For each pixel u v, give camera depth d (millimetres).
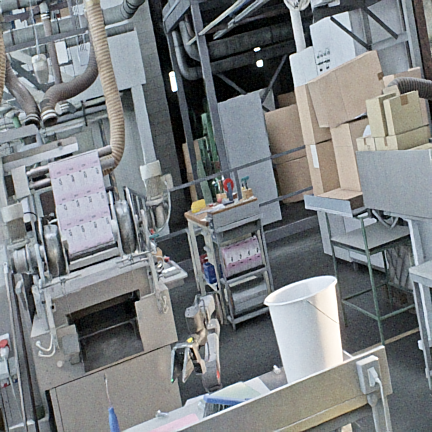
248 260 8796
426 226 5912
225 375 7340
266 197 14581
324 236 10584
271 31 16032
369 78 7270
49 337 5507
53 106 7089
